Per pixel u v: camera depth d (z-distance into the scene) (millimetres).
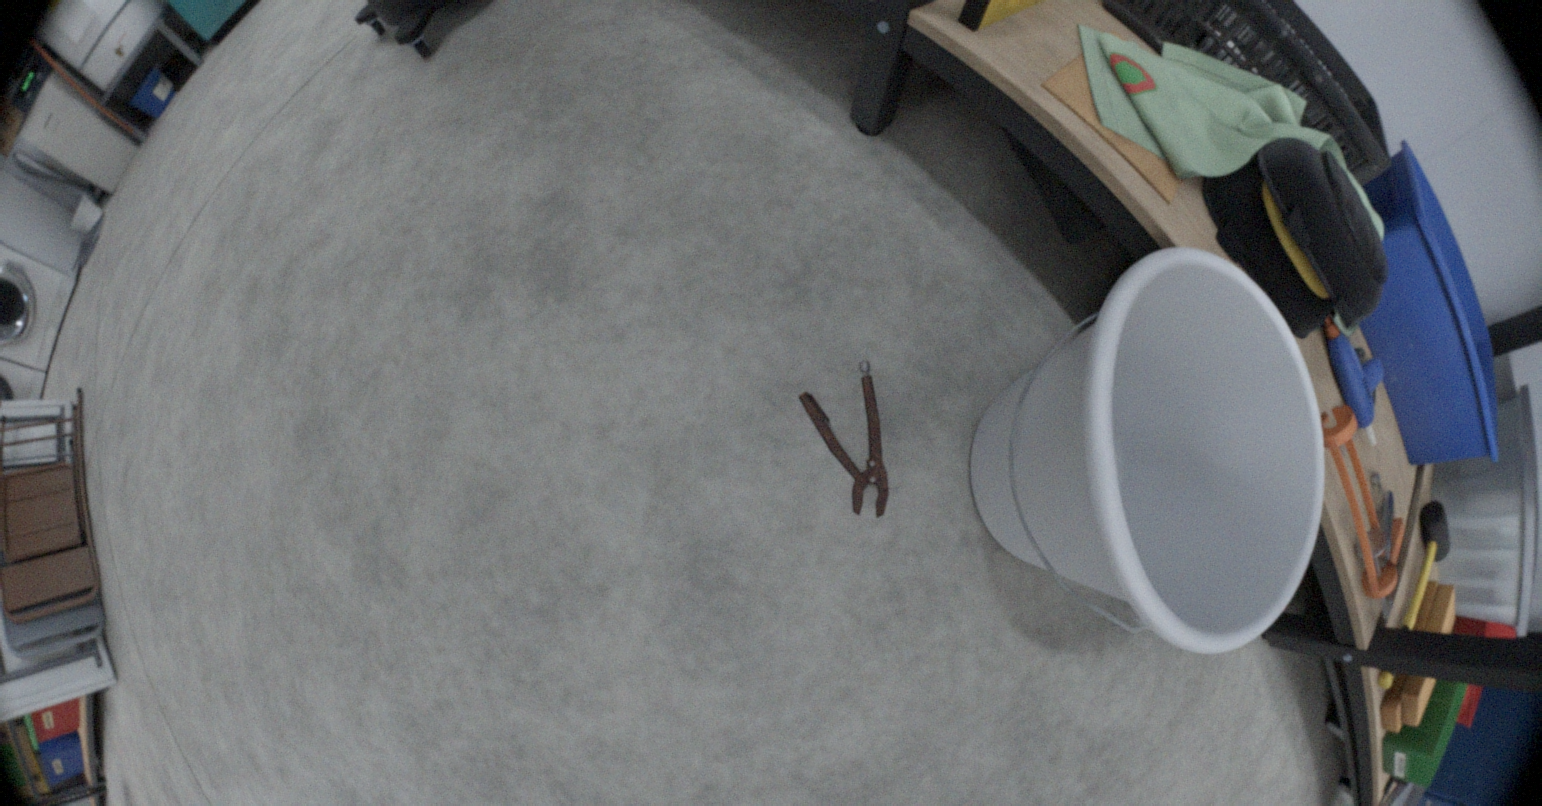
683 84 582
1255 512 289
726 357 522
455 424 509
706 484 502
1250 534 285
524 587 483
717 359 521
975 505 500
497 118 578
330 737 439
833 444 497
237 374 519
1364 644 255
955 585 487
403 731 449
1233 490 324
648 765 455
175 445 498
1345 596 279
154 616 440
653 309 530
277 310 535
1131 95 323
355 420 509
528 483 500
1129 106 329
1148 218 324
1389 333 265
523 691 465
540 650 473
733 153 562
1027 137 378
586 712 463
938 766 455
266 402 512
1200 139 304
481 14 628
